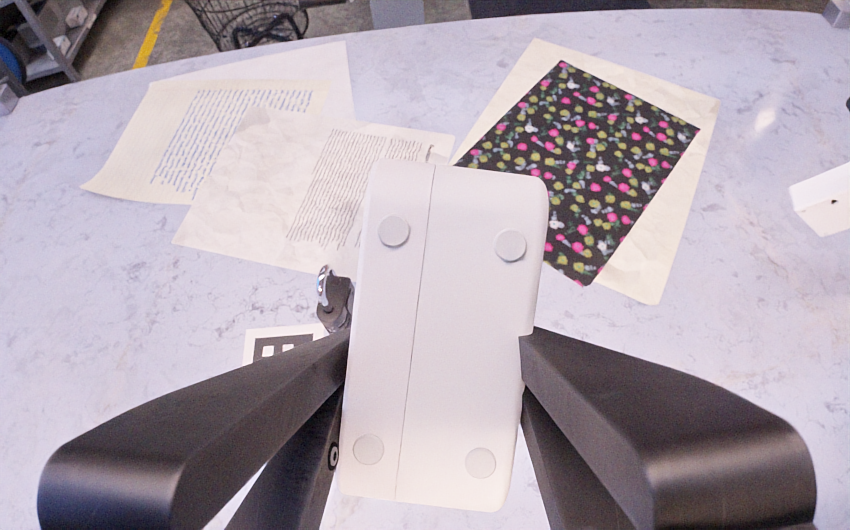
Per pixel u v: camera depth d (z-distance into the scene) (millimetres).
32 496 376
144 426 58
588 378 69
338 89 595
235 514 82
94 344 445
